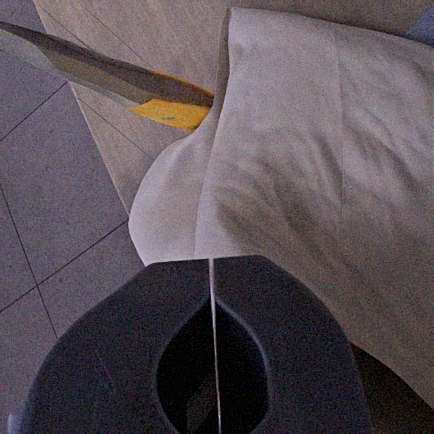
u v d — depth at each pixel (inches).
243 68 13.51
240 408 6.82
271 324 6.27
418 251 11.04
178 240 14.19
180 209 14.77
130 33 18.31
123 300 7.10
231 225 10.67
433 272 10.82
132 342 6.30
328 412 5.13
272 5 16.13
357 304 9.75
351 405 5.14
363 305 9.88
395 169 11.63
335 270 10.59
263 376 5.91
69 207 62.67
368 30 13.54
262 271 7.35
